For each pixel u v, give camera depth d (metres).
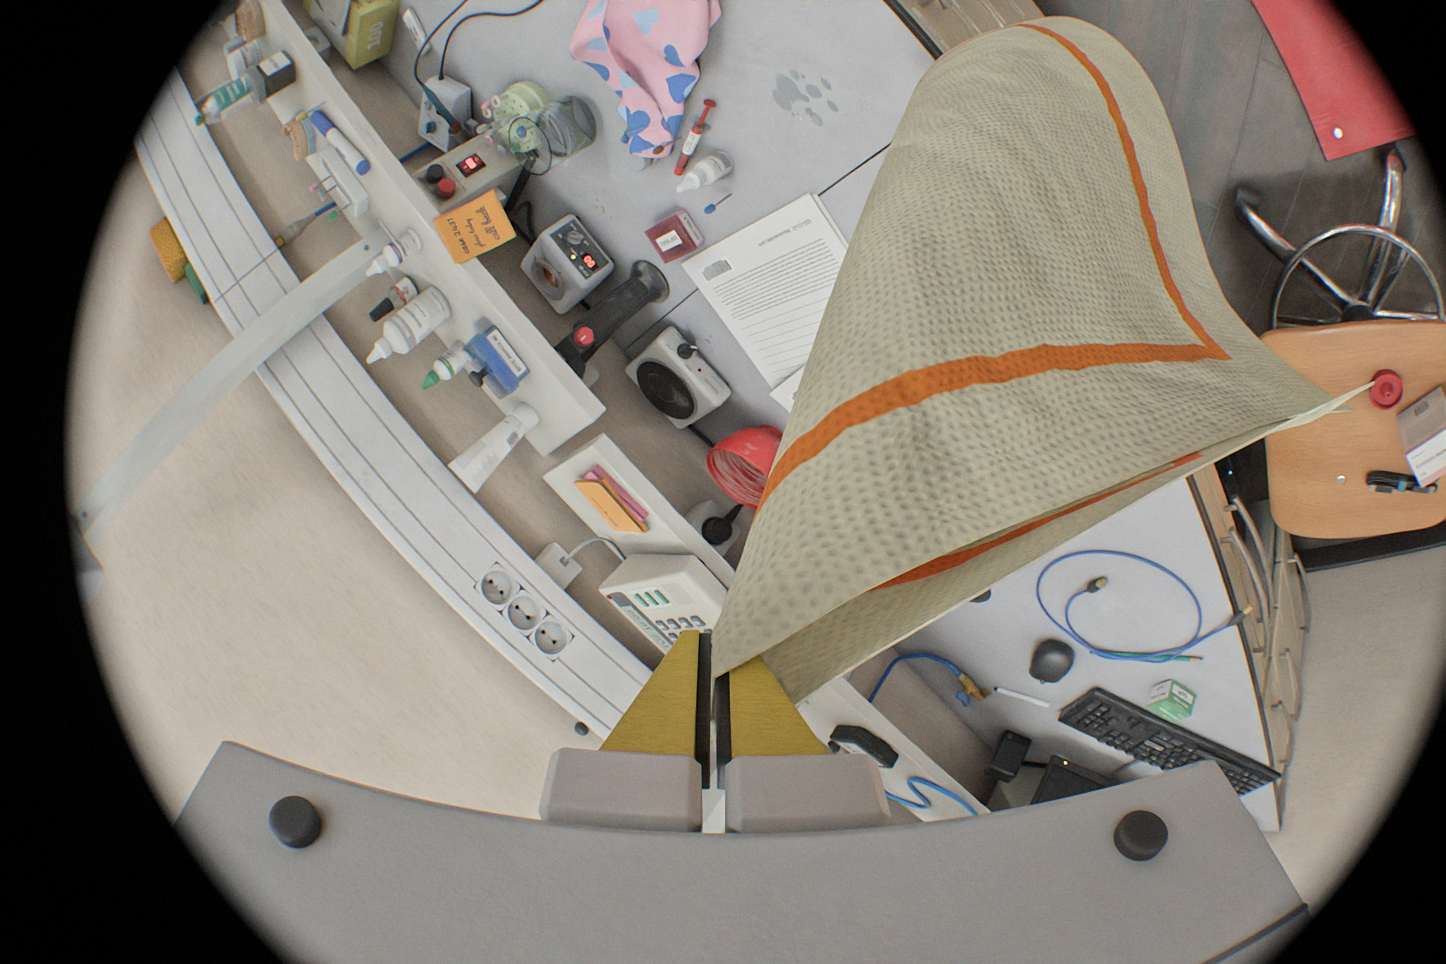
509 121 0.619
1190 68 0.812
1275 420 0.115
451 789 0.647
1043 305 0.138
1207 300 0.167
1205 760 0.057
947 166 0.156
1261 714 0.669
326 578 0.618
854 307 0.136
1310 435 0.698
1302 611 1.084
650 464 0.915
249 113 0.595
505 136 0.669
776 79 0.484
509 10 0.555
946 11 0.493
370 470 0.630
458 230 0.581
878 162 0.496
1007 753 1.064
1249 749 0.721
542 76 0.610
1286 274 0.817
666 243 0.673
